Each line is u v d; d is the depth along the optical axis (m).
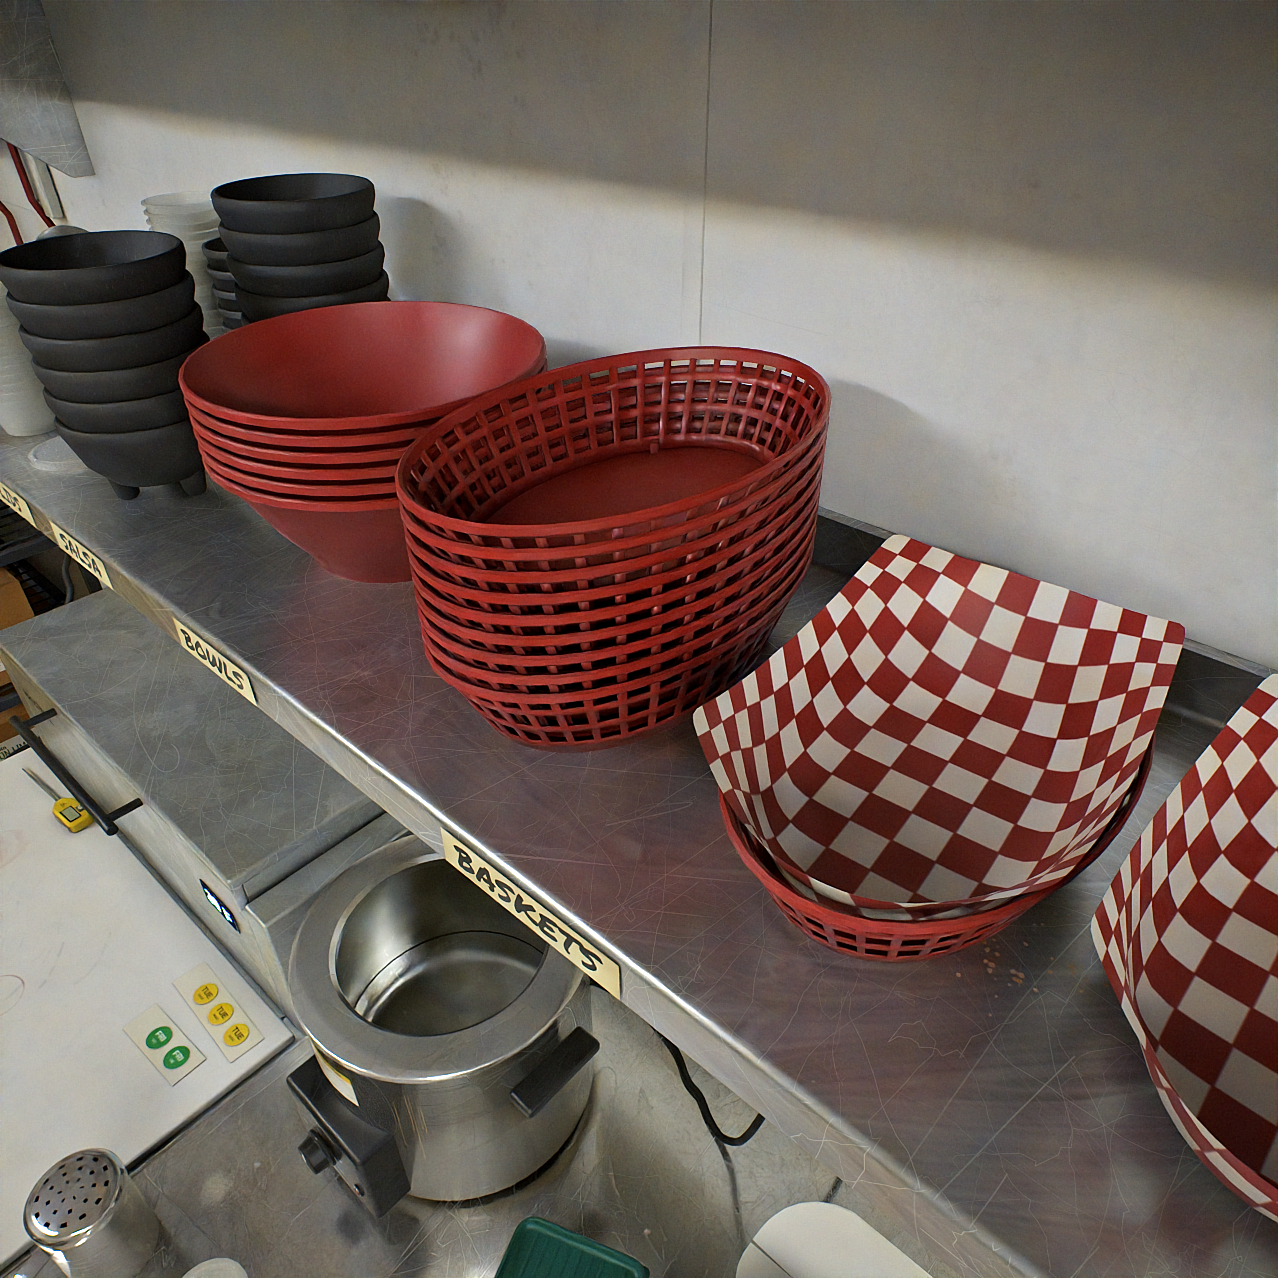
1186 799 0.348
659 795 0.416
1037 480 0.466
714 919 0.361
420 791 0.419
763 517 0.395
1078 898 0.368
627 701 0.407
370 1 0.631
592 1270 0.657
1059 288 0.420
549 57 0.552
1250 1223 0.272
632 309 0.596
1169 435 0.416
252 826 0.908
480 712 0.425
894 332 0.482
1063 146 0.394
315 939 0.780
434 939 0.940
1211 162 0.363
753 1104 0.328
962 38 0.402
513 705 0.409
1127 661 0.402
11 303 0.558
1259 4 0.333
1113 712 0.397
